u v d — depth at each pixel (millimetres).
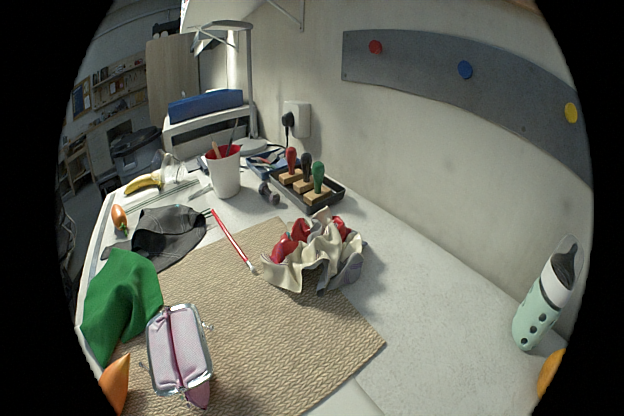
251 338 216
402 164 392
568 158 131
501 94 205
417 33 276
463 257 329
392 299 271
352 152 489
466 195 302
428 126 327
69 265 813
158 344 133
